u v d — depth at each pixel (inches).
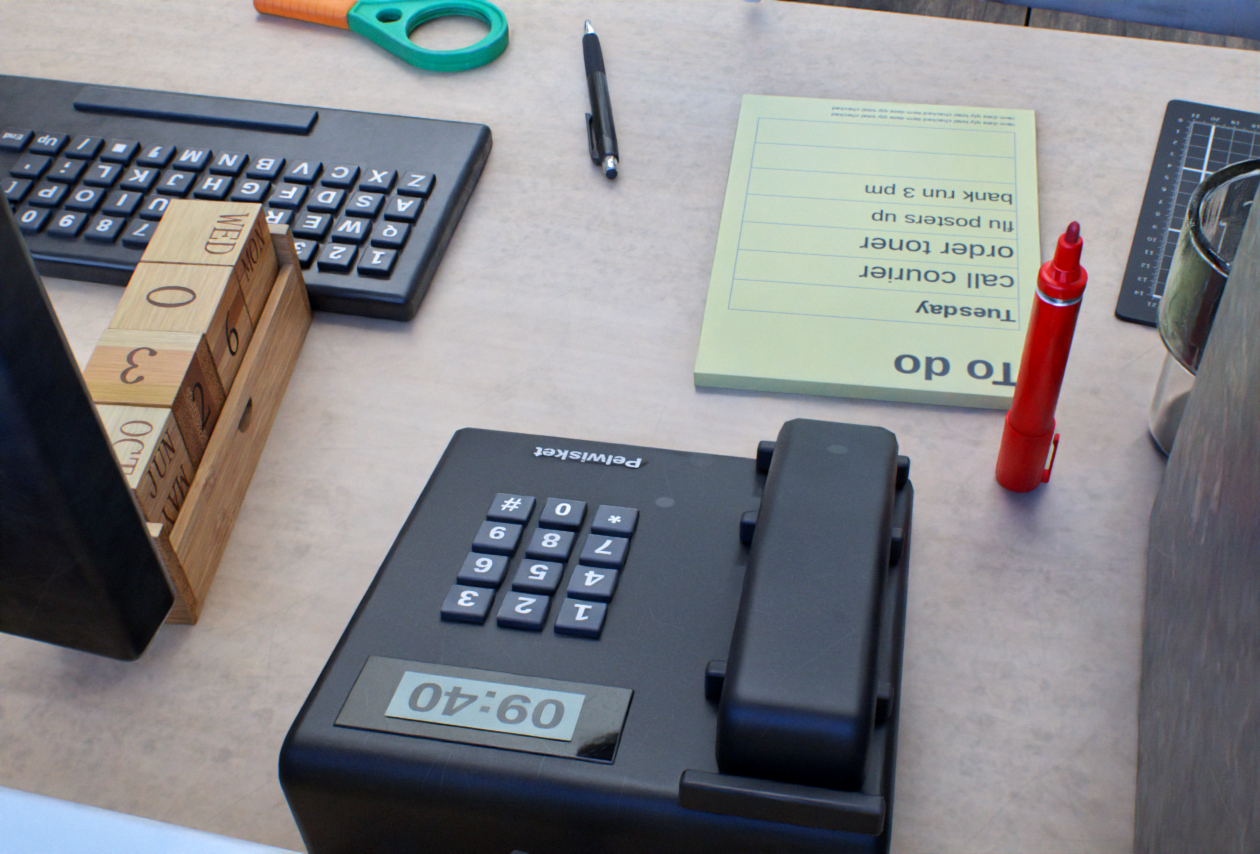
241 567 24.64
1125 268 28.59
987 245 28.78
